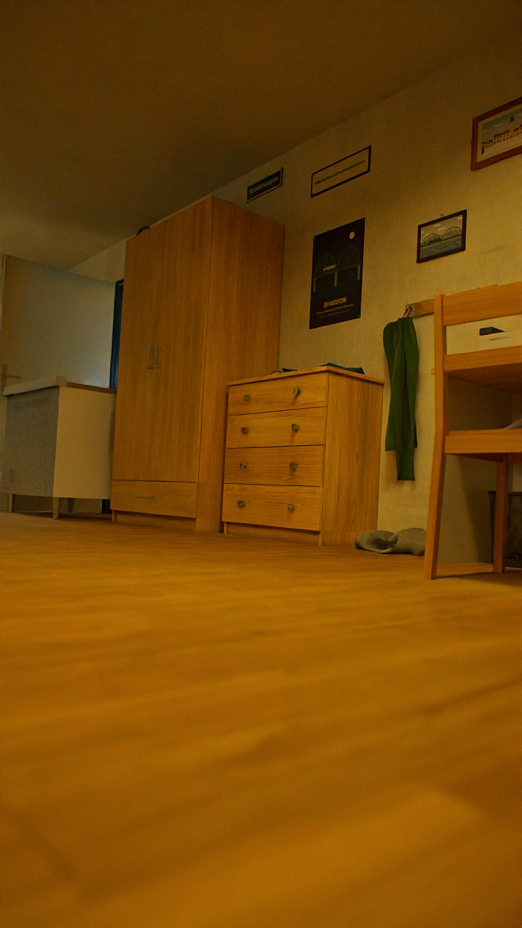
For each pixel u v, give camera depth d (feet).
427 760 1.863
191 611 4.011
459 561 8.437
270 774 1.714
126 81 11.575
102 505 18.728
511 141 9.720
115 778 1.642
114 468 14.500
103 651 2.915
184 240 12.930
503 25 9.764
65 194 16.182
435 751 1.935
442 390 6.510
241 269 12.775
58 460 14.233
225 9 9.734
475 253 10.081
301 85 11.431
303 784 1.664
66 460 14.356
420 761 1.853
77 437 14.526
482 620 4.233
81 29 10.319
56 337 17.751
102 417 14.932
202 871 1.258
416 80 11.135
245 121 12.620
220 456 12.455
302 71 11.055
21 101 12.346
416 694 2.505
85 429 14.653
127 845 1.336
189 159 14.169
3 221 18.053
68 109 12.528
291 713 2.208
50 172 15.086
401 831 1.452
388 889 1.231
